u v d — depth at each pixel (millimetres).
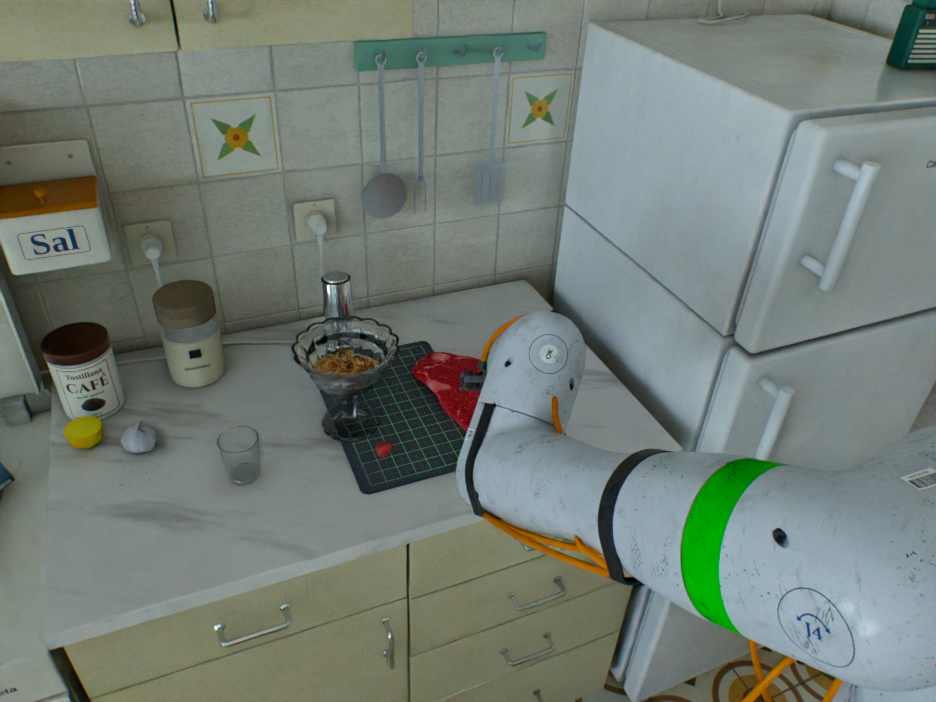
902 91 1094
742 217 1100
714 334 1213
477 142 1475
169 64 1173
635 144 1308
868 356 1286
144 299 1378
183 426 1252
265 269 1444
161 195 1284
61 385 1204
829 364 1249
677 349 1314
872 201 1050
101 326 1237
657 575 534
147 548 1043
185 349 1279
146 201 1279
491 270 1671
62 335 1212
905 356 1340
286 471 1179
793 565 431
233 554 1043
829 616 408
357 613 1181
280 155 1330
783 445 1340
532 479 693
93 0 819
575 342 802
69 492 1120
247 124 1275
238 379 1363
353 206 1444
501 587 1306
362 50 1271
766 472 496
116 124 1191
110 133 1195
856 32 1428
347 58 1281
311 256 1469
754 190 1066
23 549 1116
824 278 1023
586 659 1608
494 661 1447
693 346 1270
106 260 1190
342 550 1059
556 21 1397
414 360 1431
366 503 1133
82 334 1217
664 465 564
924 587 387
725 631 1726
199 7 865
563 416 801
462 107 1420
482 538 1200
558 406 793
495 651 1426
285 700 1235
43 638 924
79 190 1155
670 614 1550
